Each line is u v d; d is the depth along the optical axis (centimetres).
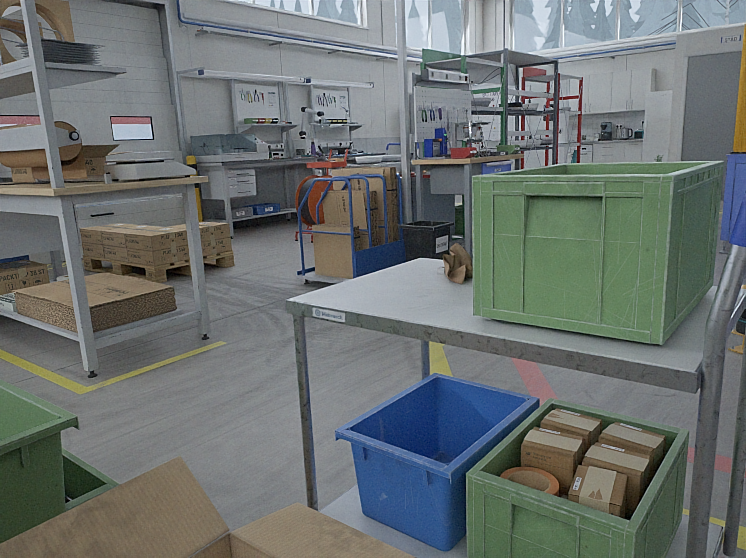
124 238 497.1
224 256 530.4
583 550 97.8
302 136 848.3
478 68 615.5
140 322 302.9
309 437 127.4
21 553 78.1
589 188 84.3
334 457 199.0
